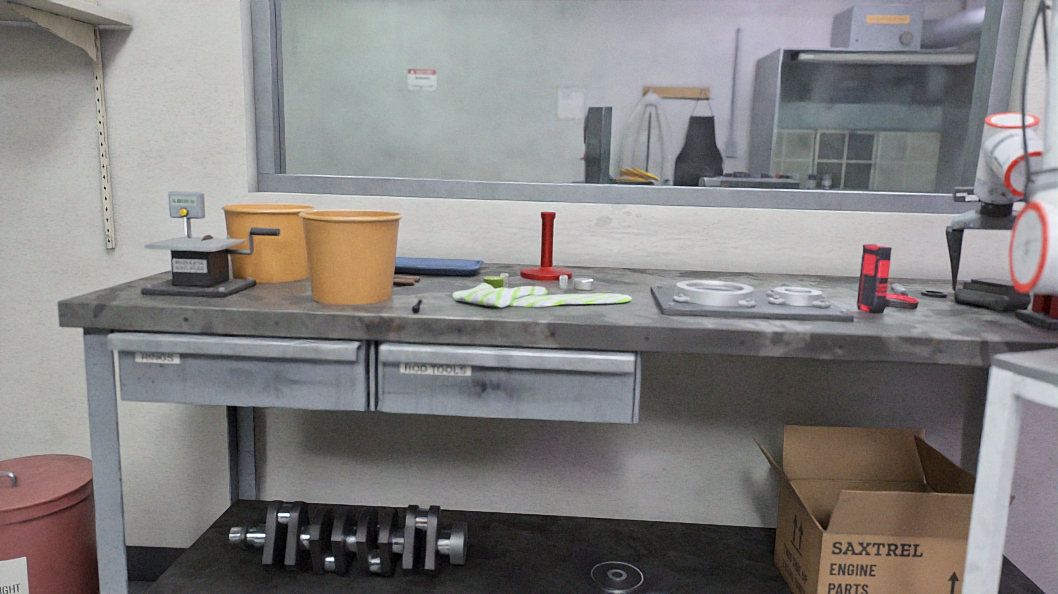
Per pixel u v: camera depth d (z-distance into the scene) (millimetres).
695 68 6268
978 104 1853
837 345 1219
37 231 1933
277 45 1924
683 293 1386
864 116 6243
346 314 1256
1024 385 1014
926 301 1518
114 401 1347
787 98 6253
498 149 6473
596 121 3712
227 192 1888
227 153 1871
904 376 1870
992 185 1378
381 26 6354
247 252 1429
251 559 1691
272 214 1476
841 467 1710
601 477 1961
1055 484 1895
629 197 1893
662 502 1963
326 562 1618
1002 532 1075
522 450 1960
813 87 6227
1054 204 956
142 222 1914
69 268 1945
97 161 1893
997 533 1072
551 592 1594
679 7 6194
